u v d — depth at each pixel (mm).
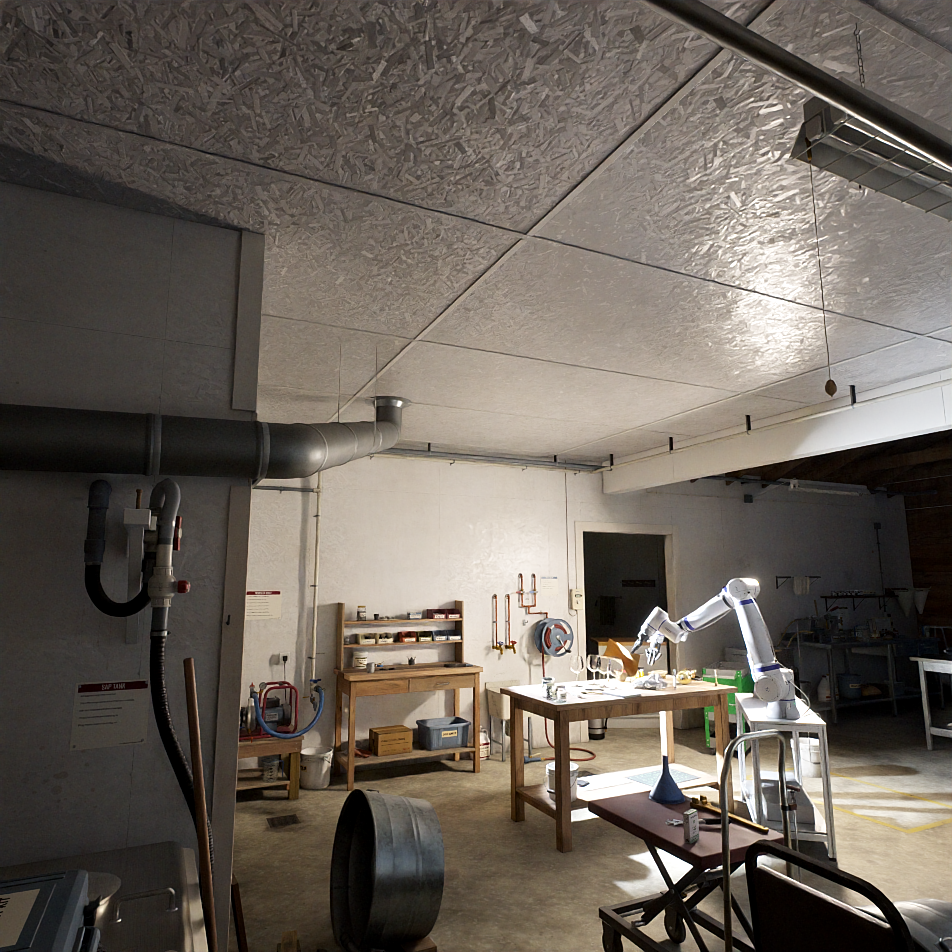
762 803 3976
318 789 5217
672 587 7540
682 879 2593
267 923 3169
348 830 3326
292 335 3536
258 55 1657
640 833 2663
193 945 1480
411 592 6161
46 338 2160
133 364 2262
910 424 4321
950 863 3806
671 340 3634
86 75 1720
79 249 2241
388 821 2933
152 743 2124
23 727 1985
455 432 5848
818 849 4012
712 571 7808
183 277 2375
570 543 7002
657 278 2888
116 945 1442
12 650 2001
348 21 1558
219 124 1906
